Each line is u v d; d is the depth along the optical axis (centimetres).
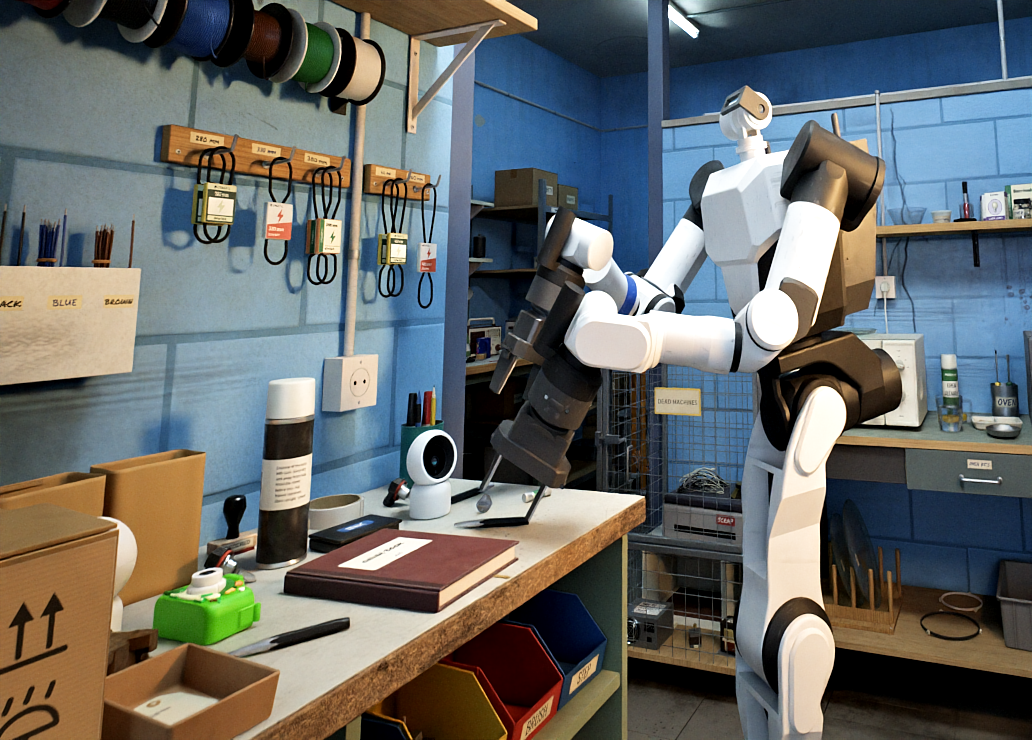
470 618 79.0
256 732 56.5
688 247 153.0
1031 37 522.3
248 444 107.1
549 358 102.4
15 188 83.3
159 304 96.9
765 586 126.8
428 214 144.7
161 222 97.8
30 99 85.0
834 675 251.8
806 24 530.3
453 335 150.4
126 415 92.5
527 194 464.9
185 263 100.3
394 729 83.0
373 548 90.4
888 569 273.6
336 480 121.0
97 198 90.9
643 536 249.1
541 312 125.1
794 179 119.2
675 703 236.9
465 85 158.7
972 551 263.9
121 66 94.3
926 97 288.1
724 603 261.2
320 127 122.3
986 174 277.6
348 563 85.5
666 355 103.9
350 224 125.5
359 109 127.9
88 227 89.8
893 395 142.3
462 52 138.3
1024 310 267.1
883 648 221.8
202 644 70.7
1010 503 261.3
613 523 109.0
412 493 110.2
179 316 99.2
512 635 107.3
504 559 89.6
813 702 121.5
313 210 120.0
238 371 106.5
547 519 108.1
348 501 113.9
